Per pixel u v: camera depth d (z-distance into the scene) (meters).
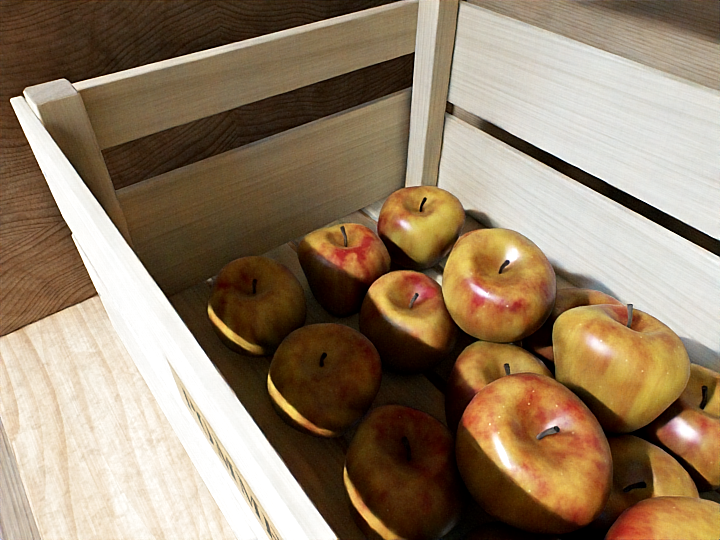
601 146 0.385
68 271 0.429
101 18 0.347
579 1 0.449
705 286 0.367
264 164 0.432
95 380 0.395
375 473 0.276
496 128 0.578
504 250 0.333
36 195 0.381
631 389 0.274
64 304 0.442
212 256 0.450
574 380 0.292
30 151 0.363
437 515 0.267
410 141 0.515
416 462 0.288
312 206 0.492
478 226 0.519
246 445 0.150
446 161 0.523
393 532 0.269
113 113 0.334
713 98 0.315
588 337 0.282
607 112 0.371
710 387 0.319
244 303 0.361
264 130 0.471
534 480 0.228
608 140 0.379
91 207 0.230
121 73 0.329
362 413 0.326
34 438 0.361
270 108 0.463
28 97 0.290
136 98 0.338
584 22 0.453
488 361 0.328
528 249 0.328
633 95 0.351
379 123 0.487
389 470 0.275
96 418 0.372
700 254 0.360
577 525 0.231
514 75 0.419
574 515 0.227
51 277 0.422
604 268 0.427
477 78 0.449
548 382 0.257
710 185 0.337
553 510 0.227
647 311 0.412
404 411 0.301
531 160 0.443
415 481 0.269
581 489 0.226
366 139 0.488
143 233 0.397
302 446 0.351
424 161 0.514
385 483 0.271
